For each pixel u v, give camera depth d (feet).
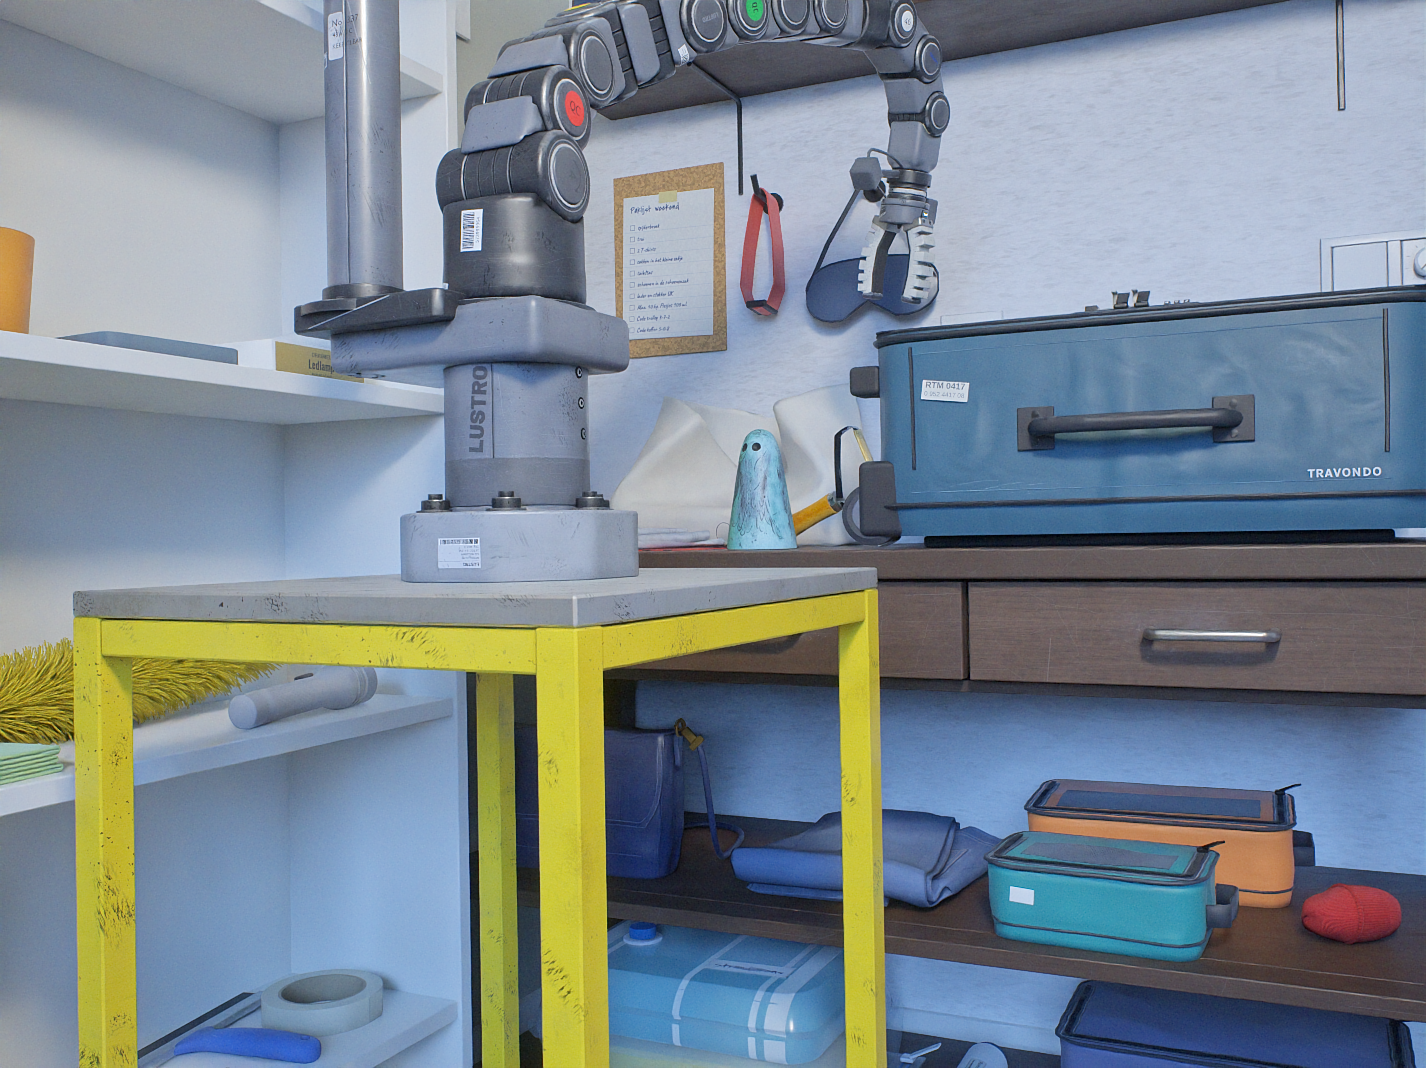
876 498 4.116
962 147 5.521
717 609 2.526
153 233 3.975
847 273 5.582
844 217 5.648
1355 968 3.635
